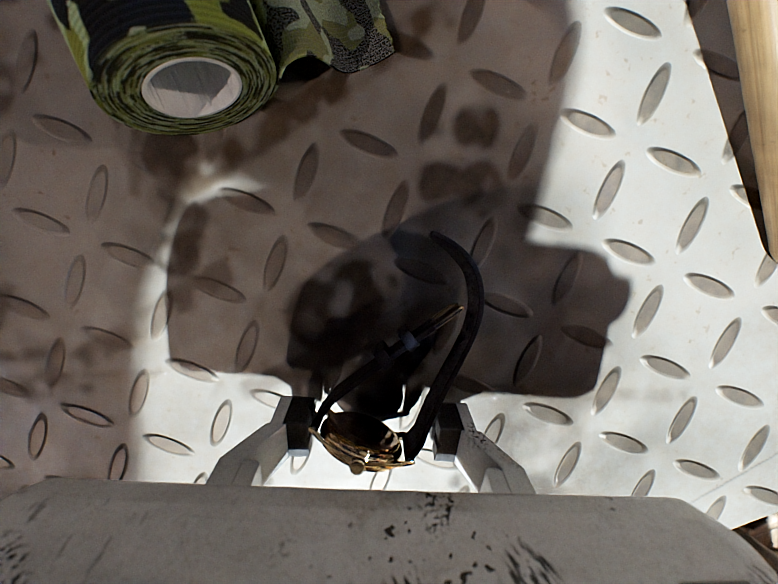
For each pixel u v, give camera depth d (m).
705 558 0.074
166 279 0.138
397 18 0.123
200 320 0.141
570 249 0.135
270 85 0.112
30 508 0.075
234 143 0.129
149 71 0.086
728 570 0.072
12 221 0.135
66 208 0.134
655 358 0.142
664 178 0.131
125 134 0.129
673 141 0.129
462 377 0.144
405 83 0.126
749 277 0.137
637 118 0.128
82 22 0.075
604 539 0.077
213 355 0.143
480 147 0.129
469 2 0.122
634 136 0.129
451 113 0.128
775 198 0.120
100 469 0.152
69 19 0.076
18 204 0.133
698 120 0.128
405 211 0.133
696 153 0.130
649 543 0.076
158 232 0.135
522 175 0.131
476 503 0.084
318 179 0.132
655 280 0.137
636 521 0.081
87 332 0.142
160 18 0.074
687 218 0.133
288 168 0.131
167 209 0.133
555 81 0.126
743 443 0.148
